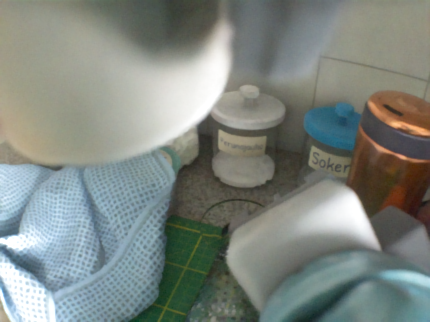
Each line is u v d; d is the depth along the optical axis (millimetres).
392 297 57
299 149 490
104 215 311
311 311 83
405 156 214
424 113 214
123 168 336
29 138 62
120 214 304
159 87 61
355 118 389
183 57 59
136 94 59
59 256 283
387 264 81
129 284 267
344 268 84
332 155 355
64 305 239
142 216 294
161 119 68
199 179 437
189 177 439
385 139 219
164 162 342
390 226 125
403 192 228
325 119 382
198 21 56
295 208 112
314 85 431
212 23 60
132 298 257
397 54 369
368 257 87
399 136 210
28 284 219
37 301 215
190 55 60
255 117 378
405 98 234
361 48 383
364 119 239
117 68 52
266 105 406
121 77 54
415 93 386
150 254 278
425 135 202
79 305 244
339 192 106
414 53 359
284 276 107
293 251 106
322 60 409
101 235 323
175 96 66
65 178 337
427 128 202
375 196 242
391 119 213
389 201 237
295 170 459
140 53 52
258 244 108
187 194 411
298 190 136
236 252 110
